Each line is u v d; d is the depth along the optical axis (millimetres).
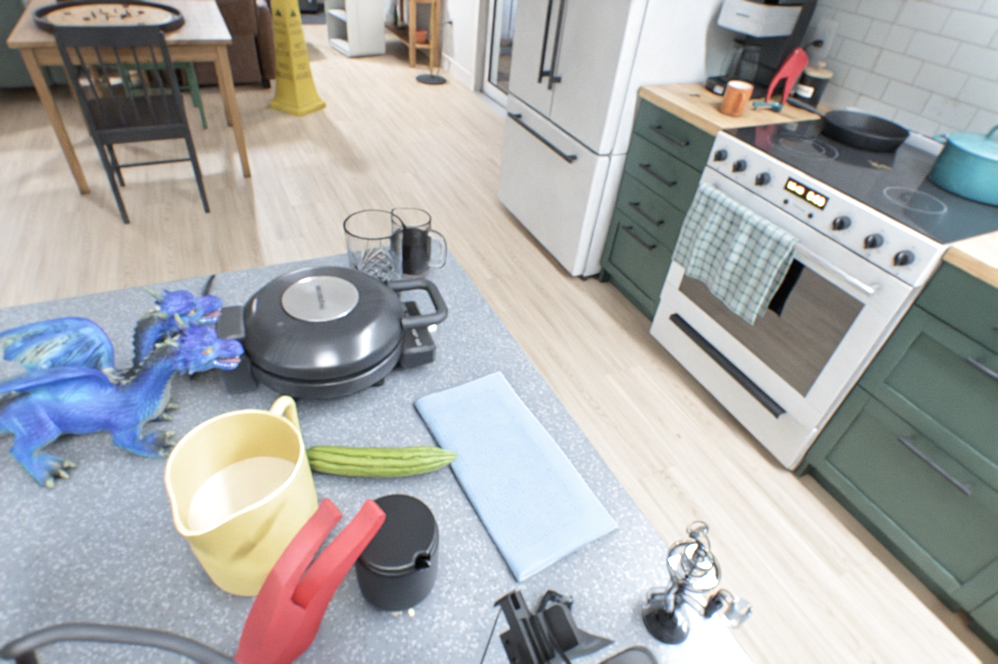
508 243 2935
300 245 2752
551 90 2476
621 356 2312
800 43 2042
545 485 682
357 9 5066
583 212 2453
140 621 536
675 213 2132
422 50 5706
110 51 2641
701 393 2182
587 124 2292
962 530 1450
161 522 614
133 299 901
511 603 392
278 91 4076
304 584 496
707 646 561
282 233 2823
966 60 1711
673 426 2036
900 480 1570
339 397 777
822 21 2069
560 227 2652
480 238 2950
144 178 3145
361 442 720
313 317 717
